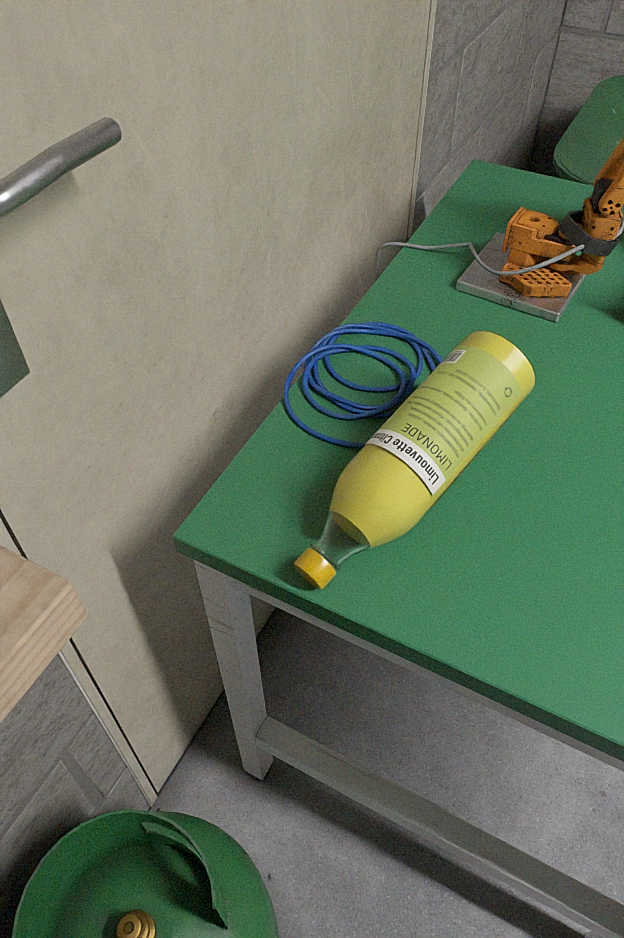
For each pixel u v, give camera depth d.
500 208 1.070
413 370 0.820
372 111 0.997
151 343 0.720
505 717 1.285
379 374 0.833
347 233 1.072
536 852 1.142
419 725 1.277
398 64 1.019
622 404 0.797
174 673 1.080
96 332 0.638
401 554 0.670
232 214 0.769
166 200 0.660
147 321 0.701
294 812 1.185
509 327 0.887
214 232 0.750
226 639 0.833
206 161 0.694
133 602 0.882
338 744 1.257
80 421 0.663
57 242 0.558
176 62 0.606
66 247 0.569
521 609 0.631
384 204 1.168
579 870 1.125
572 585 0.647
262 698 1.013
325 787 1.210
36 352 0.580
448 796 1.199
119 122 0.572
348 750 1.250
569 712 0.571
